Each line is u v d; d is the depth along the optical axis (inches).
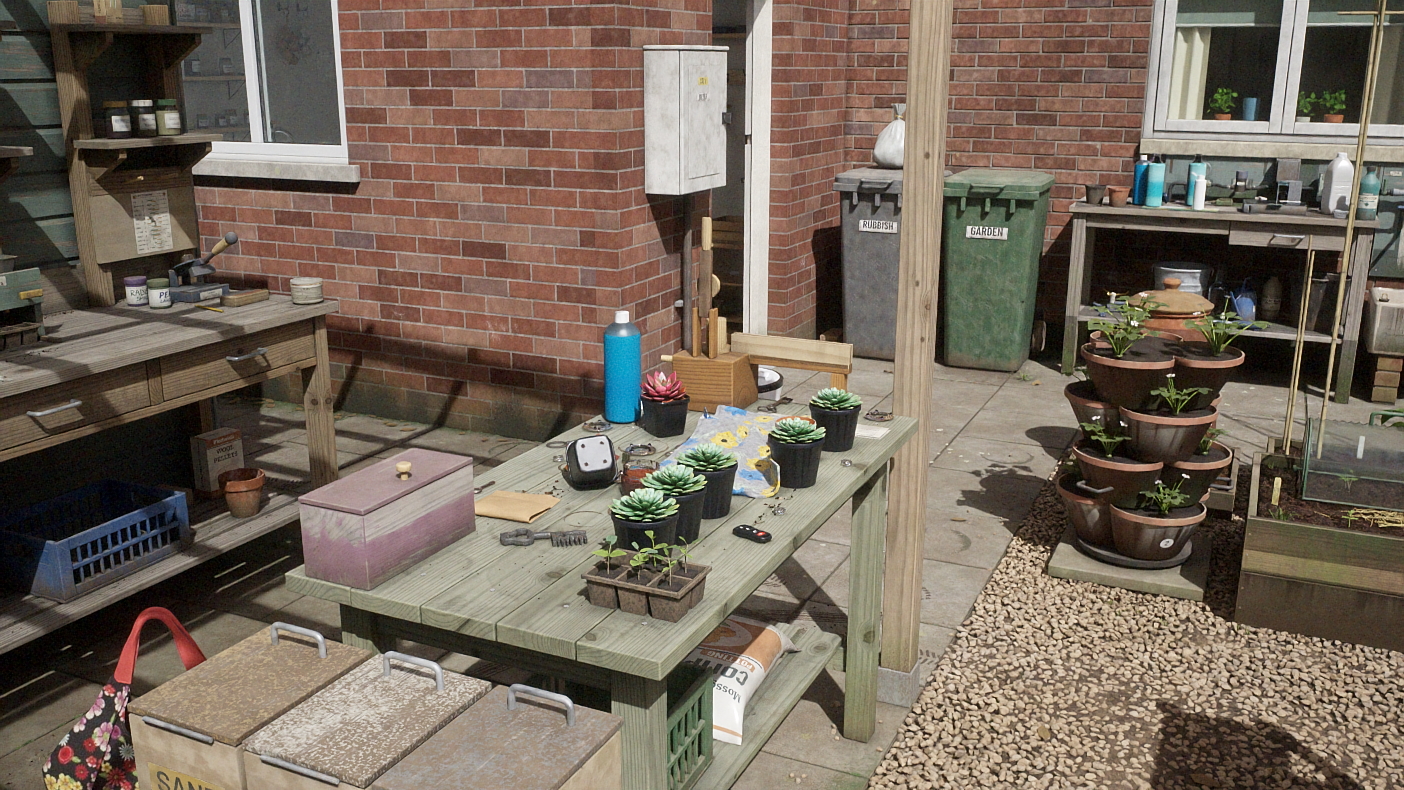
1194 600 137.98
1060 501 170.03
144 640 128.41
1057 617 134.34
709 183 192.40
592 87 176.71
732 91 278.02
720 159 195.12
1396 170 223.67
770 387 151.26
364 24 191.67
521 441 196.65
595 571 68.57
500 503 82.02
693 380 105.53
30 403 103.71
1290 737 110.09
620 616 66.82
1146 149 241.07
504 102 183.85
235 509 136.85
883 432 99.94
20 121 123.95
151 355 113.02
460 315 197.19
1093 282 253.28
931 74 100.21
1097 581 142.38
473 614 67.03
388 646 75.46
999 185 227.32
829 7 250.91
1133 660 124.22
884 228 241.52
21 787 101.87
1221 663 123.74
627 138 180.12
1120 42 239.87
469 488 77.89
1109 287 252.11
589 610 67.55
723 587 70.55
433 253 196.57
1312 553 127.23
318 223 205.69
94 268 130.50
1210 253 241.98
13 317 117.58
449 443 195.65
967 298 238.61
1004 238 232.12
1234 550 152.62
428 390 203.93
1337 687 118.97
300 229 207.77
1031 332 249.30
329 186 202.70
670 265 197.97
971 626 131.87
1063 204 252.12
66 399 106.88
